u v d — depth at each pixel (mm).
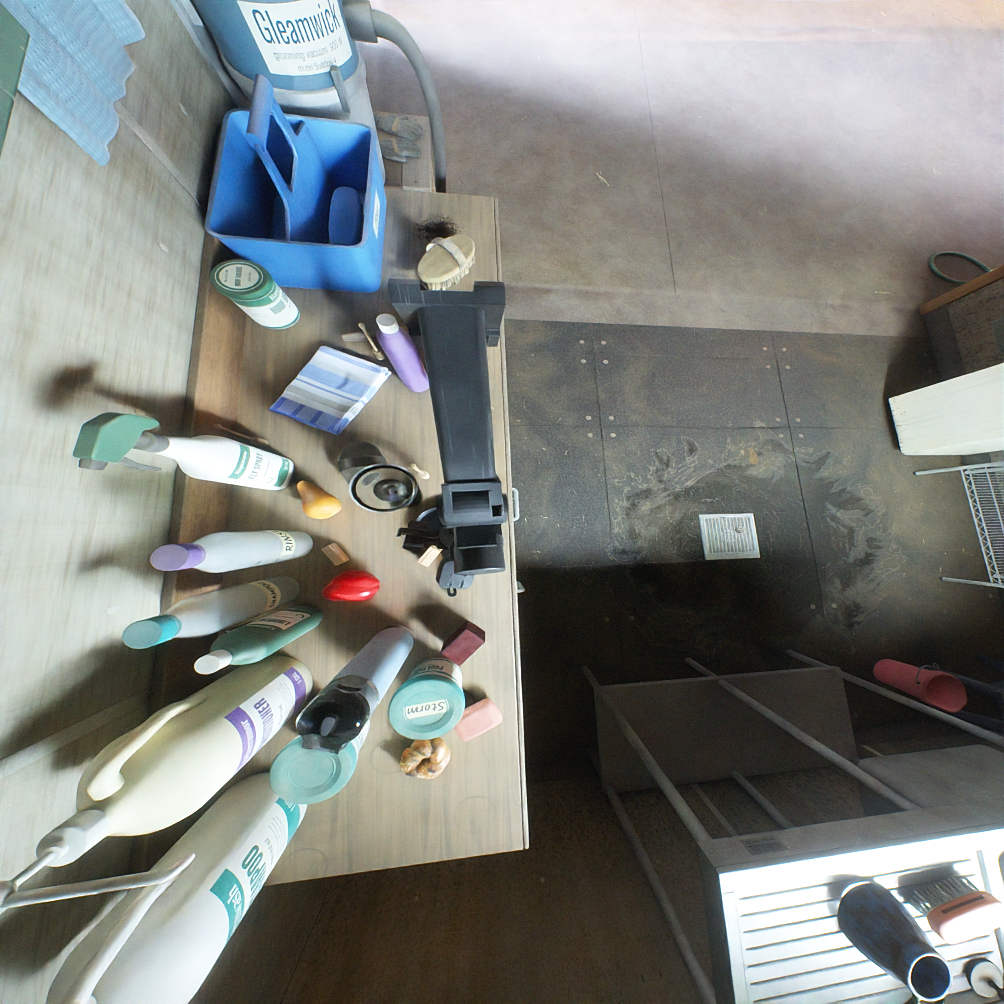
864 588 1665
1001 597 1742
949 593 1714
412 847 529
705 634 1537
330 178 681
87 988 281
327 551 574
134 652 434
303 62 562
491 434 261
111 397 418
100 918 387
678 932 761
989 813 673
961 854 633
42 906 338
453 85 1914
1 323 323
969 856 634
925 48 2457
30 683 335
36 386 347
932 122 2327
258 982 637
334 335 655
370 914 855
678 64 2145
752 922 574
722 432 1722
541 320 1716
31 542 339
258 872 407
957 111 2378
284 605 566
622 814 1070
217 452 435
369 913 858
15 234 335
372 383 625
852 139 2209
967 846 627
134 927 319
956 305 1873
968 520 1801
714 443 1707
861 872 608
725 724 1271
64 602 364
